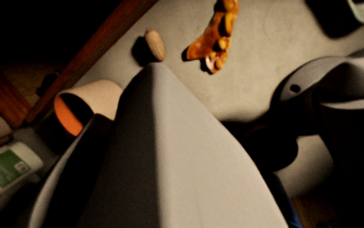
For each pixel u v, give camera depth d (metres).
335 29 0.175
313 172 0.261
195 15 0.204
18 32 0.463
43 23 0.545
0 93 0.361
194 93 0.251
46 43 0.526
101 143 0.076
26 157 0.430
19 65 0.433
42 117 0.366
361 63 0.107
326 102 0.114
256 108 0.237
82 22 0.708
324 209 0.248
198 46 0.216
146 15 0.218
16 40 0.450
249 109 0.241
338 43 0.179
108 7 0.571
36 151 0.446
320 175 0.260
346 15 0.167
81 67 0.252
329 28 0.176
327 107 0.111
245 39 0.202
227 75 0.227
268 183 0.256
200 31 0.210
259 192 0.058
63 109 0.243
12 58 0.425
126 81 0.272
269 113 0.236
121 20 0.200
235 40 0.205
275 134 0.202
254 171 0.074
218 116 0.258
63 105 0.241
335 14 0.169
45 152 0.436
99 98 0.226
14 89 0.388
